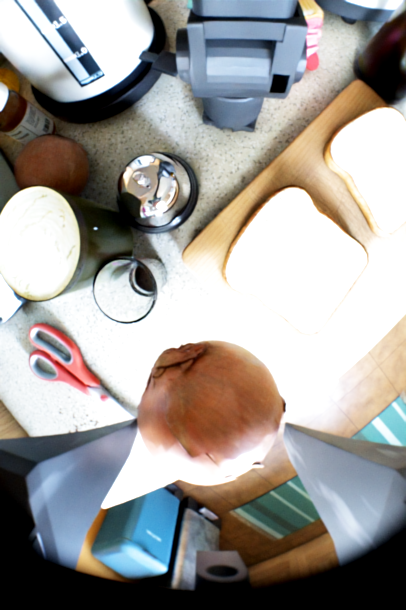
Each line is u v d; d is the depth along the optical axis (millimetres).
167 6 258
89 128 260
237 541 1065
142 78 234
